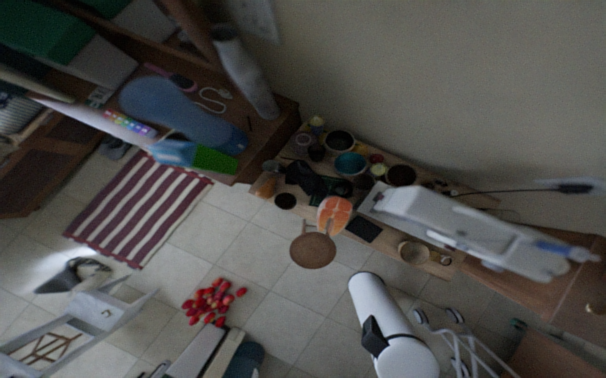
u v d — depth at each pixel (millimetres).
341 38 250
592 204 382
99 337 960
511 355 1186
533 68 189
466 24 177
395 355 644
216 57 321
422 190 292
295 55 323
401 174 551
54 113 1039
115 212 1292
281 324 1207
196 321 1148
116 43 501
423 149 462
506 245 283
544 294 527
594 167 283
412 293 1232
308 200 564
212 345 1062
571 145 261
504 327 1207
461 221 287
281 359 1181
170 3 234
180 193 1309
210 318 1147
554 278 531
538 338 1043
